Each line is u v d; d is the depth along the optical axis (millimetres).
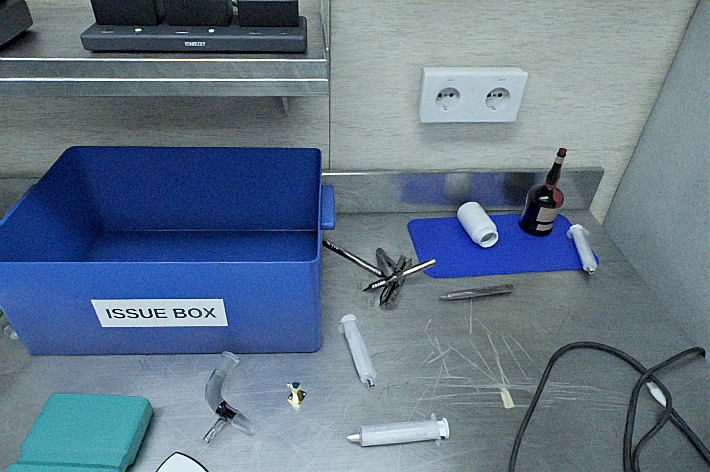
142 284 588
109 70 498
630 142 908
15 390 624
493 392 641
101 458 527
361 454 571
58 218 743
